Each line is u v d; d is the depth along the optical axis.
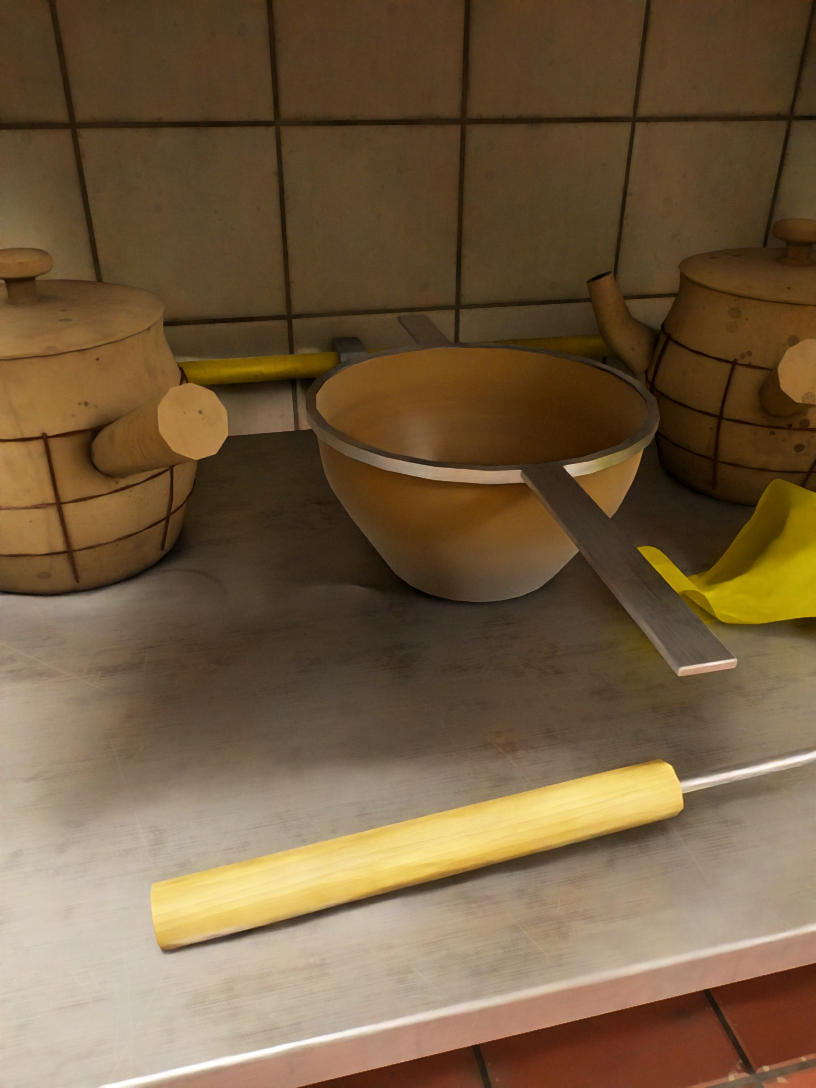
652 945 0.328
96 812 0.381
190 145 0.677
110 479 0.482
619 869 0.358
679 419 0.617
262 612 0.513
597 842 0.369
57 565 0.504
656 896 0.346
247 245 0.723
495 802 0.351
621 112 0.741
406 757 0.412
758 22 0.731
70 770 0.402
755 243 0.830
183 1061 0.289
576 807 0.347
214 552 0.571
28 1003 0.306
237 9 0.640
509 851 0.341
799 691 0.456
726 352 0.579
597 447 0.566
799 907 0.343
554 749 0.417
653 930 0.333
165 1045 0.294
